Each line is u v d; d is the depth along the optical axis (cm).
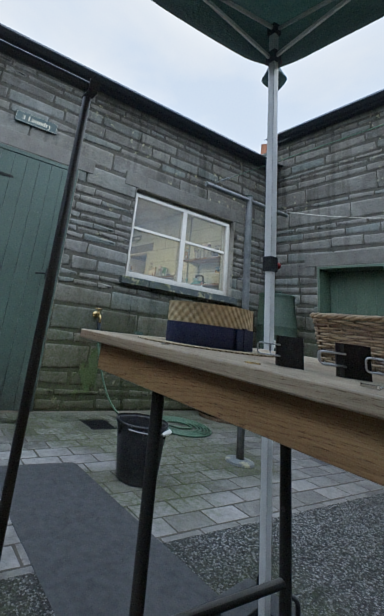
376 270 367.1
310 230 421.2
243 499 175.1
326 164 426.8
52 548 119.6
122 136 367.4
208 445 250.1
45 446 207.4
